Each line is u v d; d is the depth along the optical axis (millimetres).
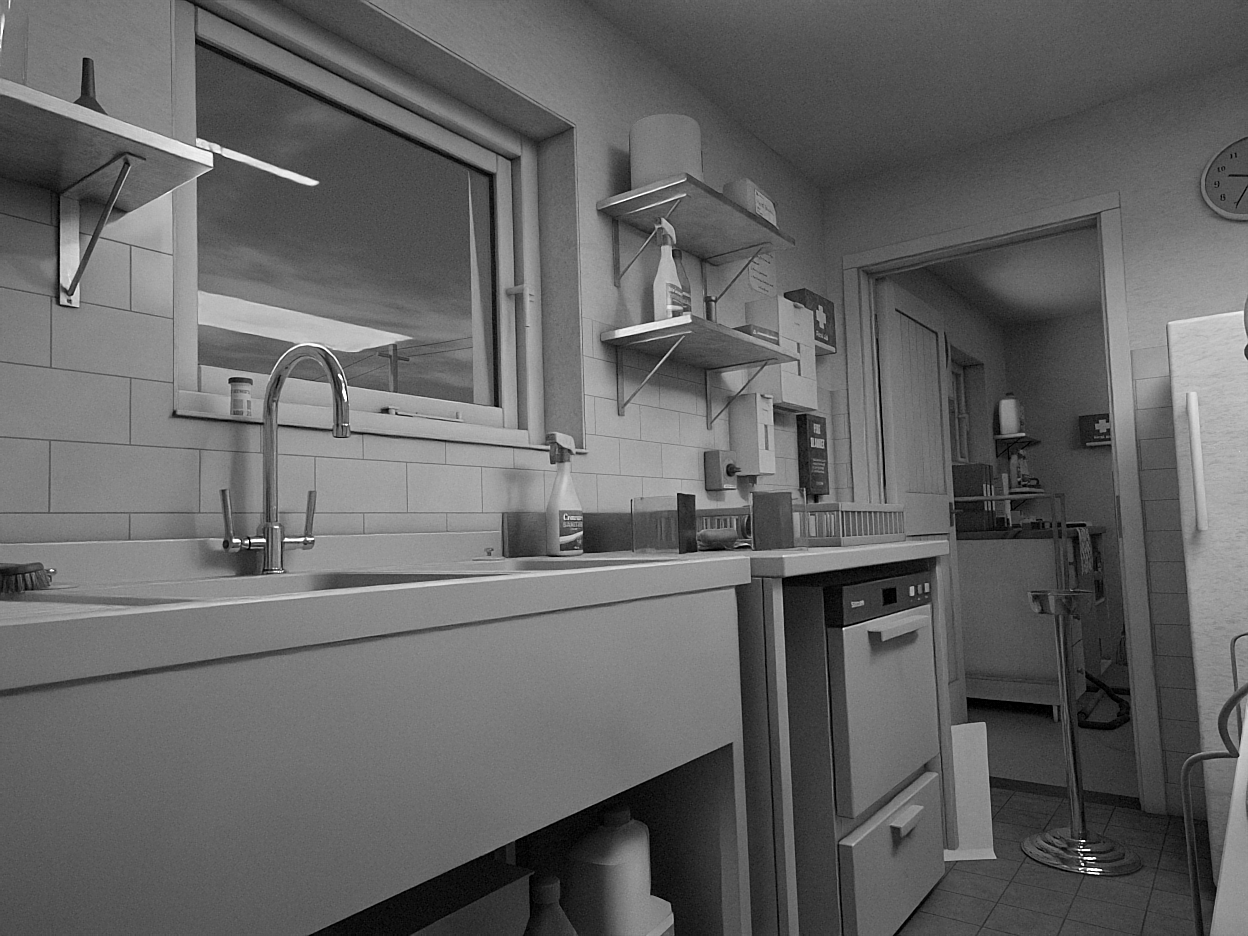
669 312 2085
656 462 2347
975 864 2335
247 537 1313
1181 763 2677
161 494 1268
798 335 2879
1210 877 2228
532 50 2033
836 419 3391
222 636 701
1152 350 2760
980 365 5545
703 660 1319
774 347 2368
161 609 664
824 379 3359
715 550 1883
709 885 1503
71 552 1154
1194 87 2725
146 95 1294
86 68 1116
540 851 1742
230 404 1433
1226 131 2671
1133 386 2787
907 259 3247
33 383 1147
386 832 825
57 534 1157
